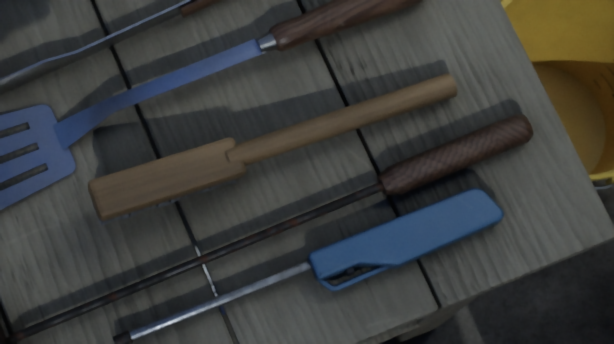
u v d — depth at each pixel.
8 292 0.828
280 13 0.885
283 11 0.885
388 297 0.833
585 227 0.849
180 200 0.848
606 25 1.543
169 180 0.802
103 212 0.786
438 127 0.865
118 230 0.841
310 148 0.859
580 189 0.856
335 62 0.876
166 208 0.845
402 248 0.820
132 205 0.792
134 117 0.862
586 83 1.689
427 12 0.888
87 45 0.854
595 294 1.627
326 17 0.855
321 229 0.844
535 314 1.618
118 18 0.881
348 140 0.861
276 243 0.841
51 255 0.835
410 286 0.835
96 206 0.789
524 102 0.872
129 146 0.856
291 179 0.853
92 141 0.856
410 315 0.830
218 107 0.865
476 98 0.872
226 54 0.851
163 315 0.826
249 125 0.862
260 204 0.848
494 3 0.891
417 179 0.833
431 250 0.823
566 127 1.679
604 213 0.852
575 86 1.695
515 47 0.882
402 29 0.884
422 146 0.861
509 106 0.871
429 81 0.853
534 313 1.618
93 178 0.850
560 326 1.614
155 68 0.871
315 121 0.831
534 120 0.868
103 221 0.815
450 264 0.840
